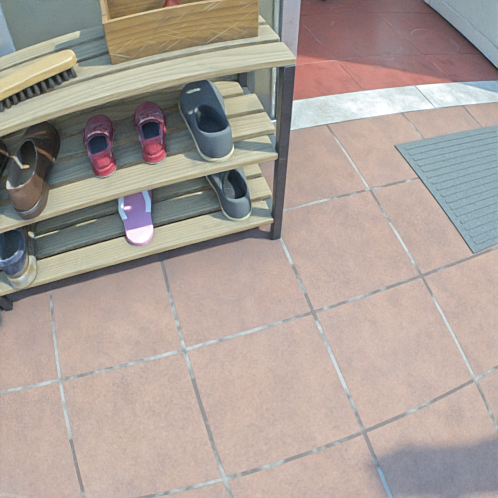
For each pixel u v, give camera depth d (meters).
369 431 0.805
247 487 0.743
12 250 0.908
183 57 0.659
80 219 0.999
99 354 0.897
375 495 0.725
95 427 0.802
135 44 0.621
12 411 0.805
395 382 0.864
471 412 0.813
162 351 0.906
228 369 0.886
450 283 1.001
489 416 0.804
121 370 0.878
